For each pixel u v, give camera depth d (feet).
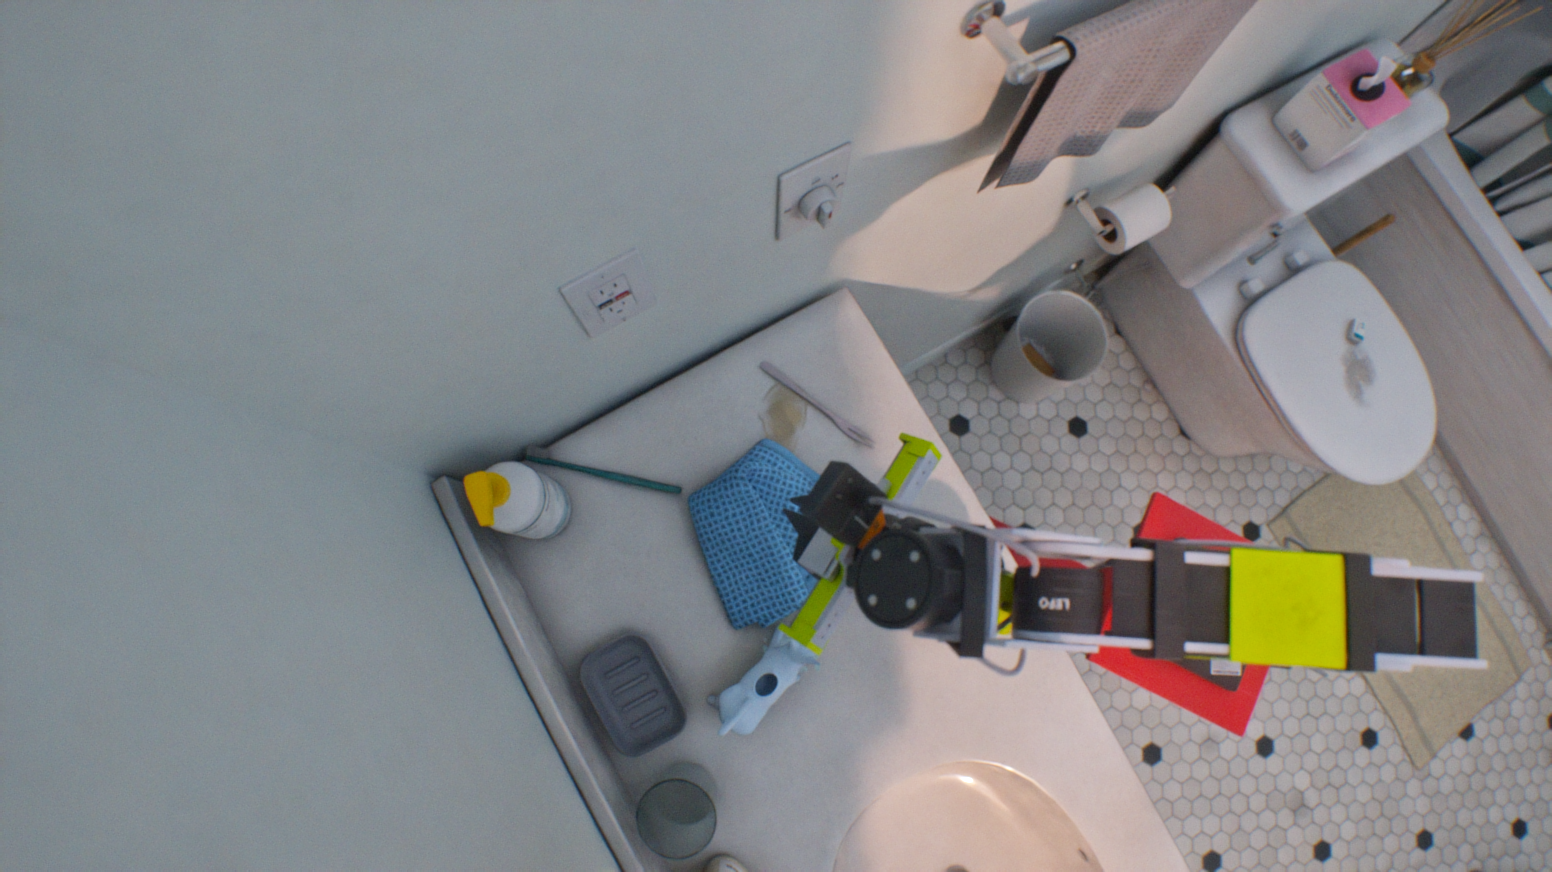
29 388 0.966
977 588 1.377
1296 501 5.576
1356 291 4.365
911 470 1.864
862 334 2.881
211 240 1.087
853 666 2.631
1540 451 4.741
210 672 1.064
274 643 1.259
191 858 0.849
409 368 1.811
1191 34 1.856
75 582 0.895
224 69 0.851
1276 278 4.553
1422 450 4.158
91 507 0.986
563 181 1.473
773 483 2.646
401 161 1.178
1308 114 3.249
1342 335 4.298
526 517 2.327
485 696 2.031
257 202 1.076
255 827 0.983
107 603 0.932
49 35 0.689
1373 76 3.069
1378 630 1.301
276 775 1.084
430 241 1.413
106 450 1.072
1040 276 5.133
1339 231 5.567
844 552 1.756
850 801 2.534
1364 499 5.578
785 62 1.483
